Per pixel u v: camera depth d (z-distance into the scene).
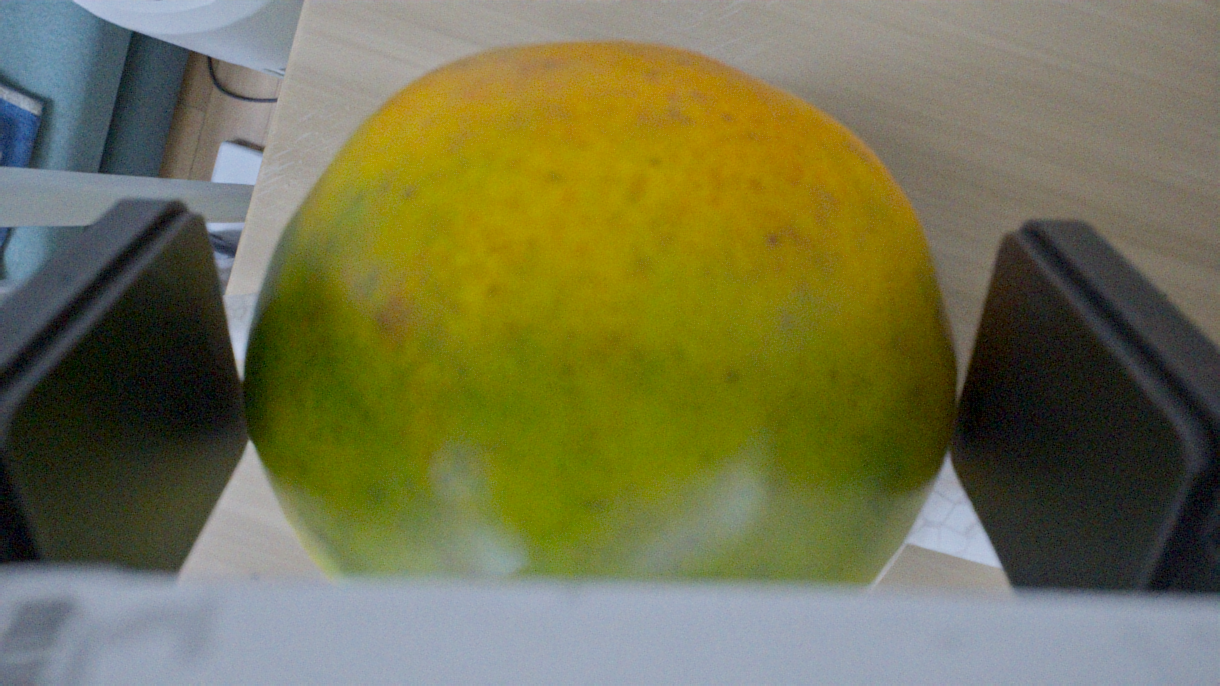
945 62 0.248
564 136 0.081
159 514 0.088
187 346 0.093
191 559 0.283
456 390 0.077
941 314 0.095
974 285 0.255
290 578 0.281
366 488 0.084
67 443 0.072
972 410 0.103
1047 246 0.092
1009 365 0.094
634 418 0.076
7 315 0.073
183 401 0.092
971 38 0.247
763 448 0.079
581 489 0.077
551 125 0.082
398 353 0.079
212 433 0.099
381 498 0.083
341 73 0.261
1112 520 0.075
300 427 0.088
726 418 0.077
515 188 0.079
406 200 0.082
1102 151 0.248
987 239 0.253
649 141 0.081
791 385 0.079
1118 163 0.248
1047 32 0.245
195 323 0.094
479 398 0.077
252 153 1.119
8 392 0.067
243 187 0.909
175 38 0.669
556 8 0.254
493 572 0.081
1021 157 0.250
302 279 0.089
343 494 0.086
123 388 0.080
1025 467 0.090
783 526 0.084
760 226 0.079
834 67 0.250
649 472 0.077
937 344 0.093
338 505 0.086
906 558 0.266
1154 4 0.242
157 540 0.087
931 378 0.092
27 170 0.625
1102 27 0.244
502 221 0.078
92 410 0.076
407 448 0.080
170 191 0.748
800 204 0.082
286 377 0.089
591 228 0.077
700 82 0.087
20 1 0.947
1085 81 0.246
